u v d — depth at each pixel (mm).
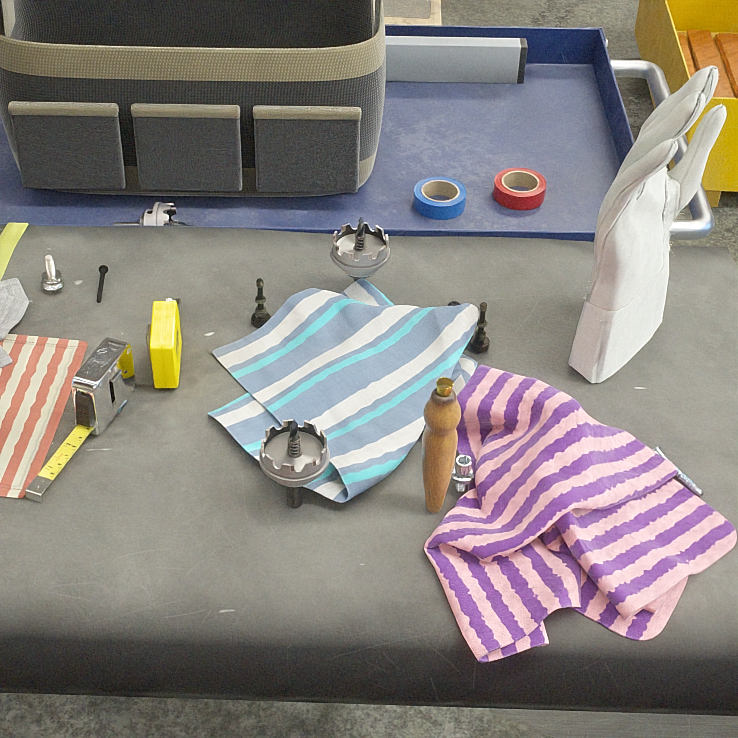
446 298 1162
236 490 988
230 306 1141
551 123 1631
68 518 963
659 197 1013
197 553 945
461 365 1072
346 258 1104
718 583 936
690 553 952
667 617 919
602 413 1056
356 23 1558
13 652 919
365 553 945
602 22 3154
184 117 1397
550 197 1516
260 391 1058
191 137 1413
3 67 1388
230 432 1019
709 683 926
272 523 965
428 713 1747
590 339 1056
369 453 992
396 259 1202
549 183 1536
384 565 938
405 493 988
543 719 983
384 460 989
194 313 1134
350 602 920
